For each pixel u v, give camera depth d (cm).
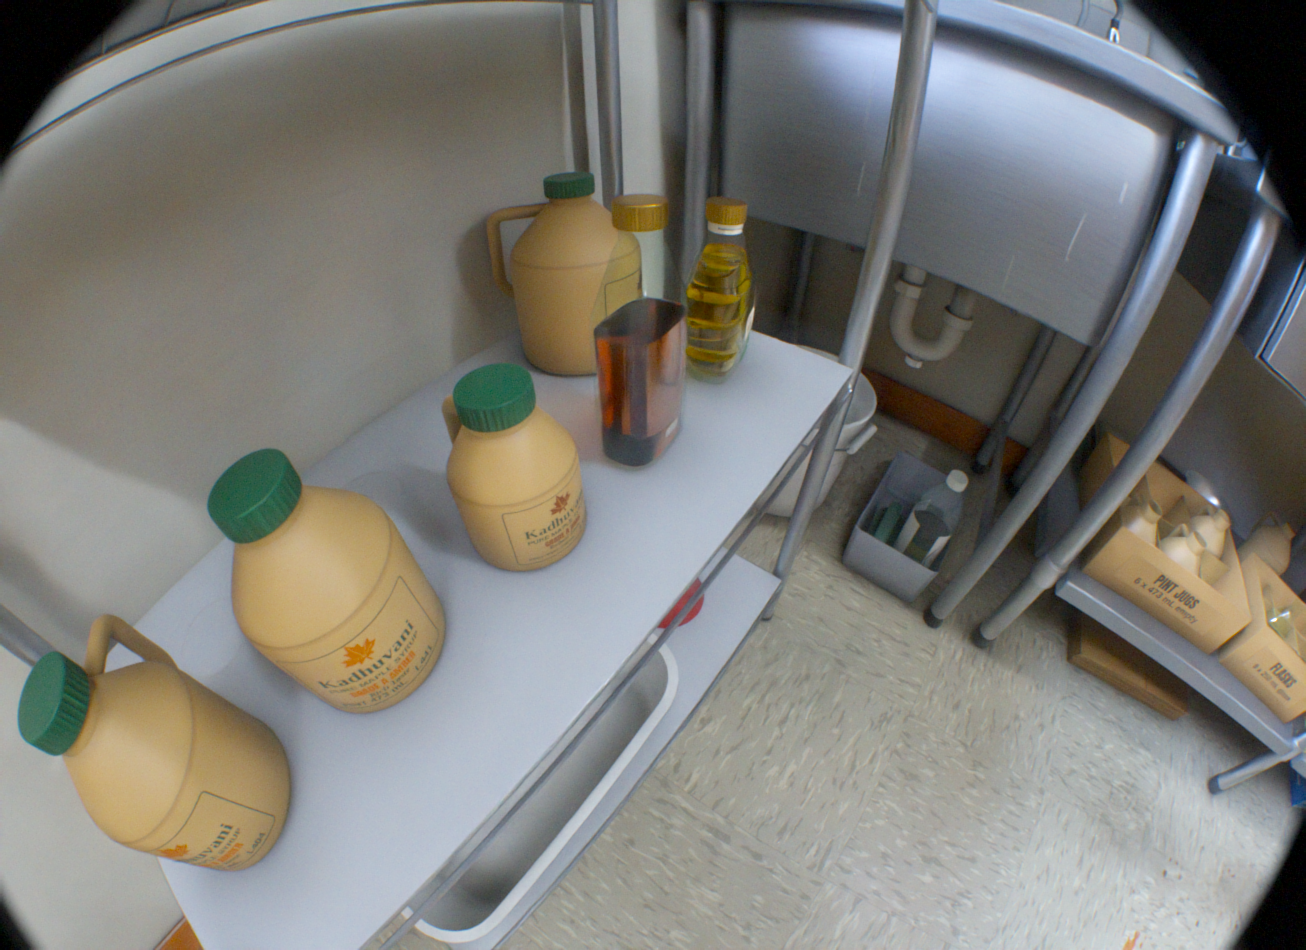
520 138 38.7
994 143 32.0
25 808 18.8
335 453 37.5
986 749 64.8
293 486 17.0
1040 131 27.7
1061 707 67.1
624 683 27.9
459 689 24.9
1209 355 27.1
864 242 49.6
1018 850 53.3
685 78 49.0
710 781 66.3
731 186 54.7
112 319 19.5
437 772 22.0
